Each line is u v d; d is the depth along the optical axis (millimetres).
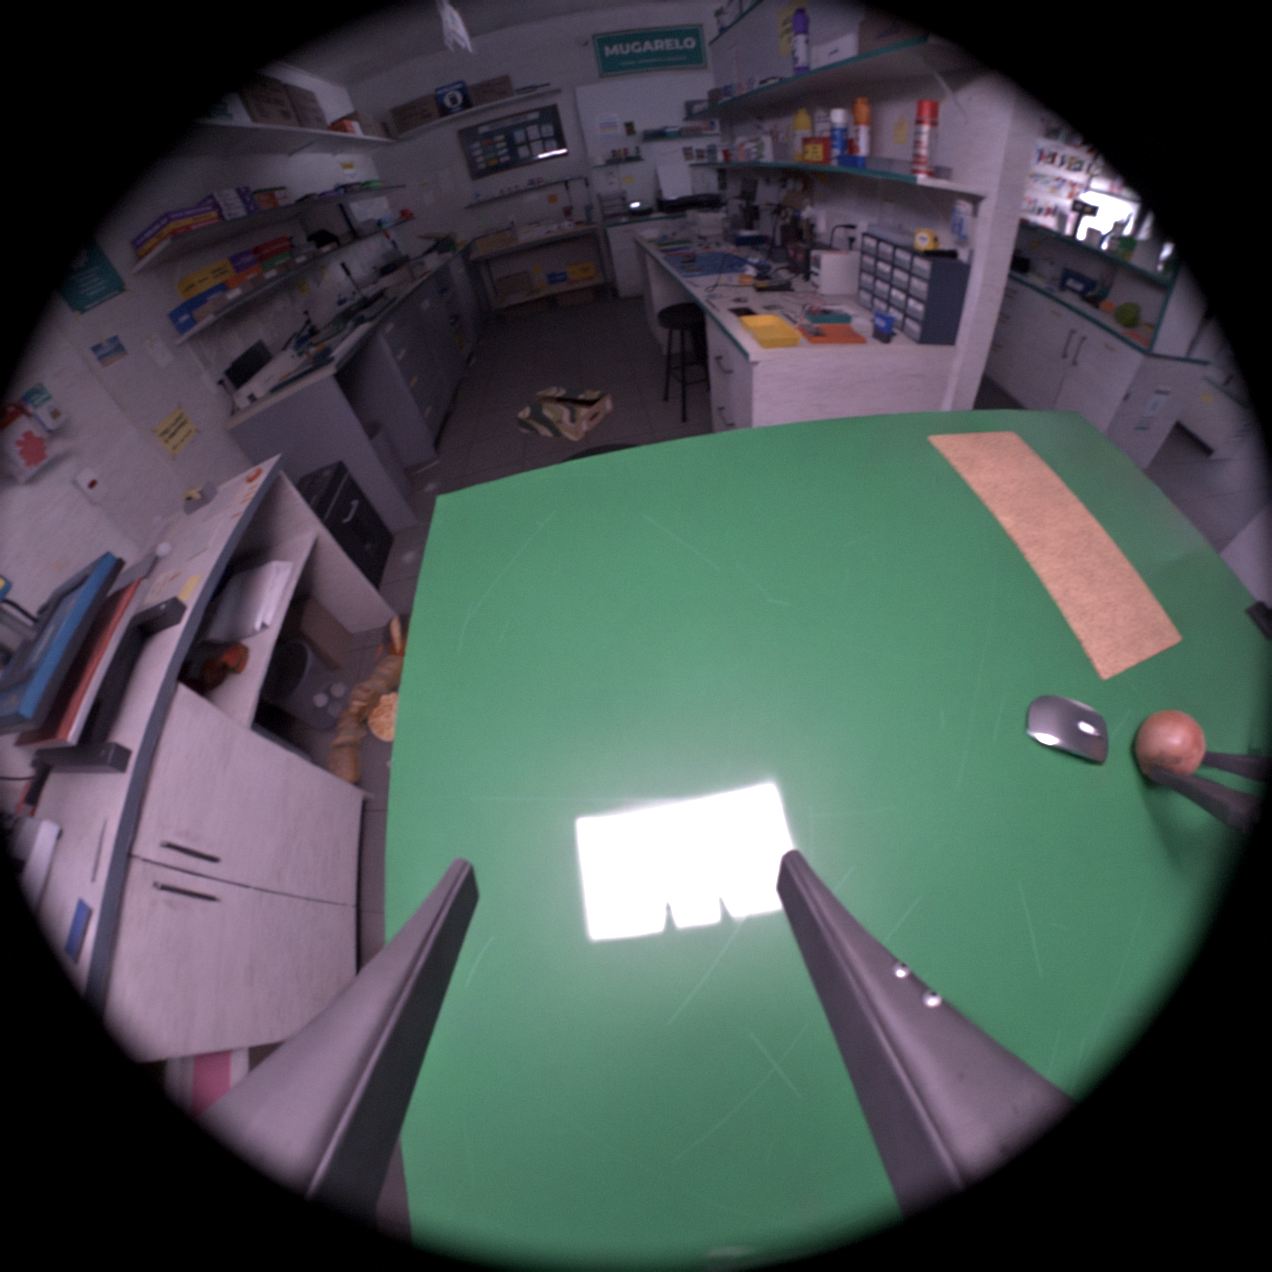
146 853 489
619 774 394
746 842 342
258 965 635
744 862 333
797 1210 150
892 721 376
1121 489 482
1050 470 523
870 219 1100
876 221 1076
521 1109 228
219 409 1416
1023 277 1603
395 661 1557
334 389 1475
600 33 1909
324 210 1719
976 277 805
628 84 2327
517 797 395
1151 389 1199
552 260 3781
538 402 2465
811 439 626
